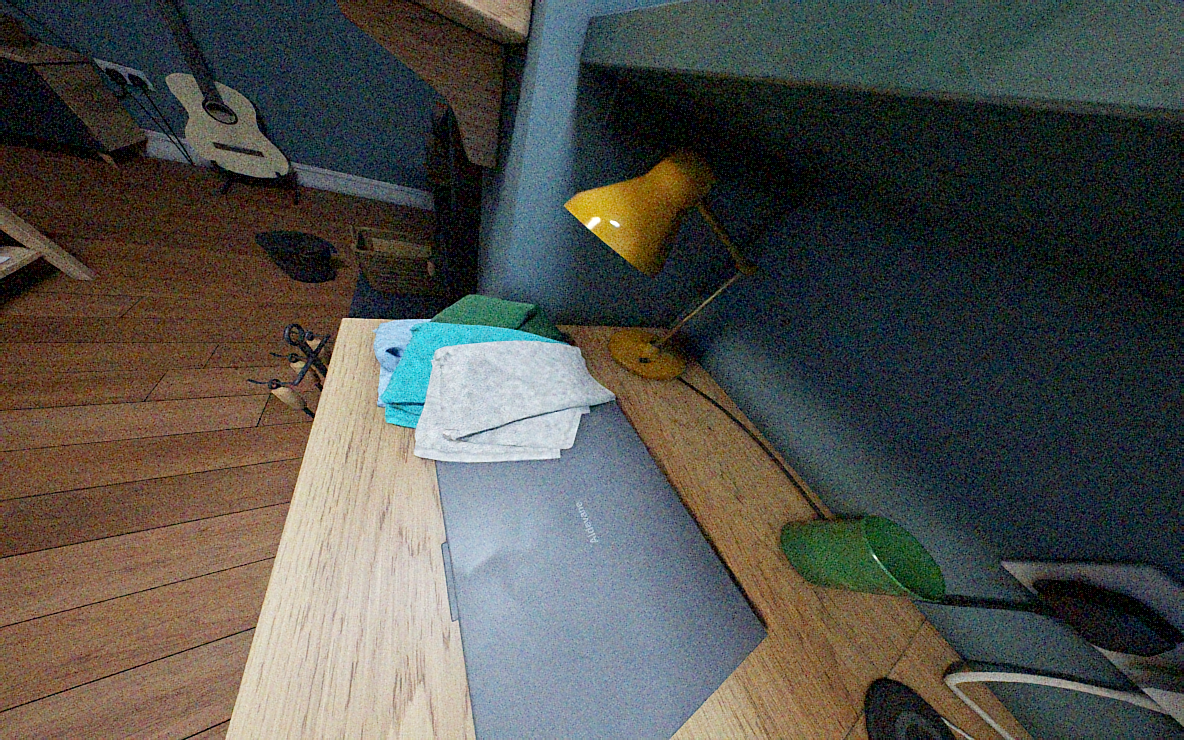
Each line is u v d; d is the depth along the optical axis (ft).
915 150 0.352
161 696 1.586
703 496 1.124
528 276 1.314
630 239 0.716
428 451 0.839
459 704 0.577
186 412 2.595
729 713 0.691
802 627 0.884
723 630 0.754
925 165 0.391
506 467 0.894
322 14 4.589
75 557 1.834
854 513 1.210
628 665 0.647
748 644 0.748
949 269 0.932
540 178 0.950
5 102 3.894
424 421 0.876
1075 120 0.184
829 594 0.990
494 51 0.929
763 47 0.334
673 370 1.627
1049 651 0.827
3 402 2.263
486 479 0.848
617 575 0.771
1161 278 0.451
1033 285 0.802
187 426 2.521
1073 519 0.778
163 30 4.337
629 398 1.411
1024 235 0.550
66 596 1.721
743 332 1.591
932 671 0.908
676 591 0.787
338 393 0.972
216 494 2.256
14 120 4.039
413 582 0.687
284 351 3.330
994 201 0.420
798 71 0.305
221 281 3.785
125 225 3.977
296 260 3.878
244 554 2.069
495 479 0.857
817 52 0.289
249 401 2.825
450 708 0.570
